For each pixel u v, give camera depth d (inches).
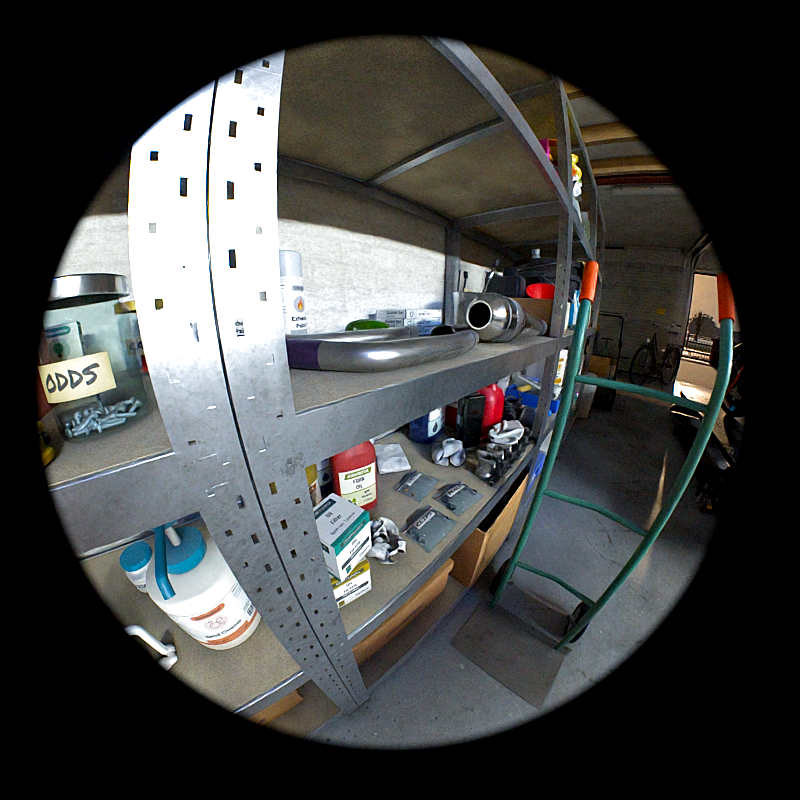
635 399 103.64
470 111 11.84
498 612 27.03
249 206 4.39
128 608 10.12
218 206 3.98
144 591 11.55
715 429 40.59
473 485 25.20
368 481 20.95
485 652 22.39
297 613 8.16
